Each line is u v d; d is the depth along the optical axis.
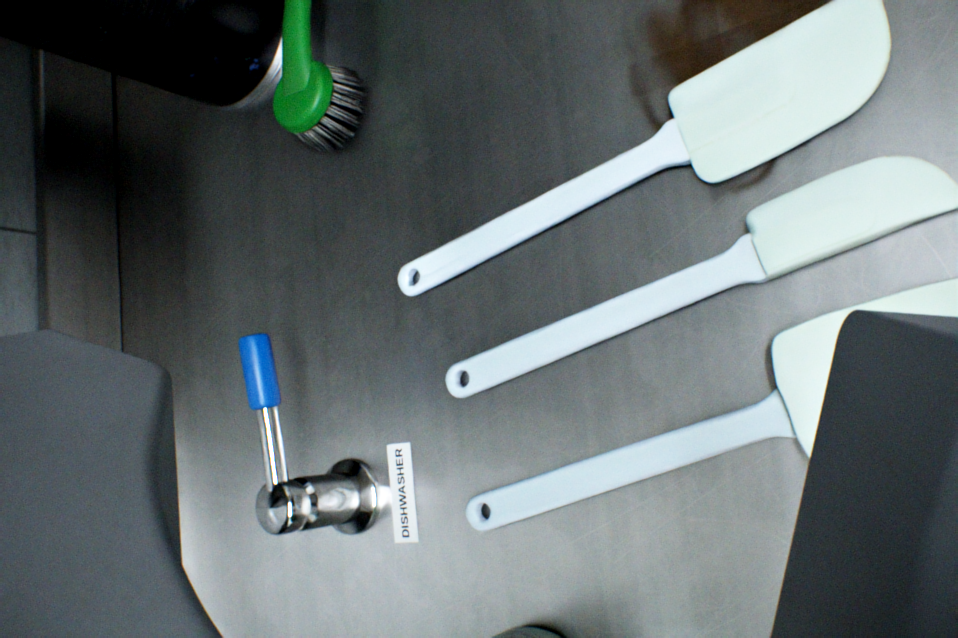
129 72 0.491
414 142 0.468
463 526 0.432
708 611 0.360
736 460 0.358
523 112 0.430
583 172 0.408
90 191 0.603
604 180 0.392
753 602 0.350
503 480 0.421
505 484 0.420
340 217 0.495
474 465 0.431
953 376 0.067
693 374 0.371
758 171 0.361
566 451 0.403
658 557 0.374
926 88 0.328
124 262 0.611
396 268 0.469
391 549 0.457
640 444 0.372
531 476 0.412
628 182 0.386
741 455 0.357
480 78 0.446
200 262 0.563
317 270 0.503
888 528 0.075
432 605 0.439
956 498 0.066
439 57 0.463
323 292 0.499
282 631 0.497
